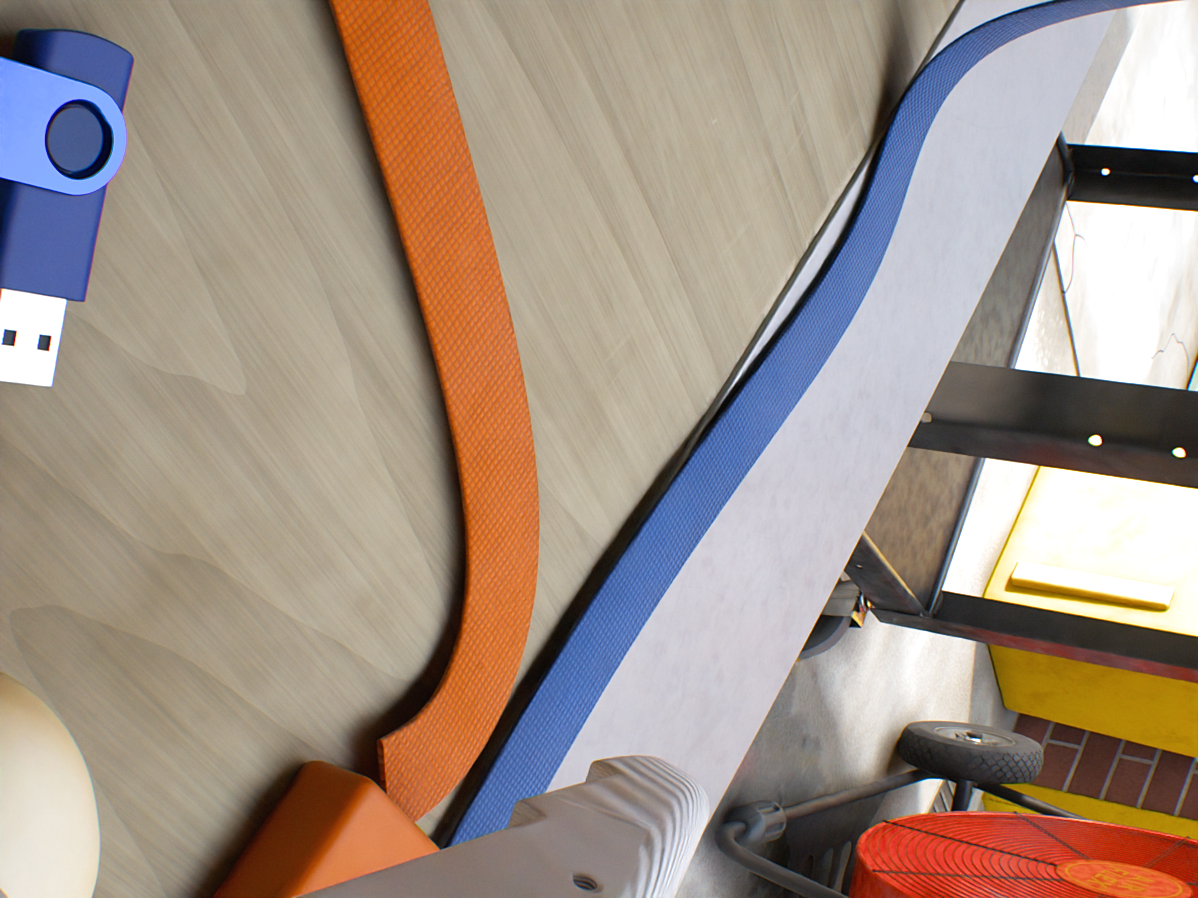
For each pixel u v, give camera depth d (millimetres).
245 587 263
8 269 200
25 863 169
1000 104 525
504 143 303
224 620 260
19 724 174
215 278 246
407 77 269
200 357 246
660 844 97
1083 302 2619
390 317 283
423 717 298
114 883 246
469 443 301
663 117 349
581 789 101
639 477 365
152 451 241
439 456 302
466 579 309
